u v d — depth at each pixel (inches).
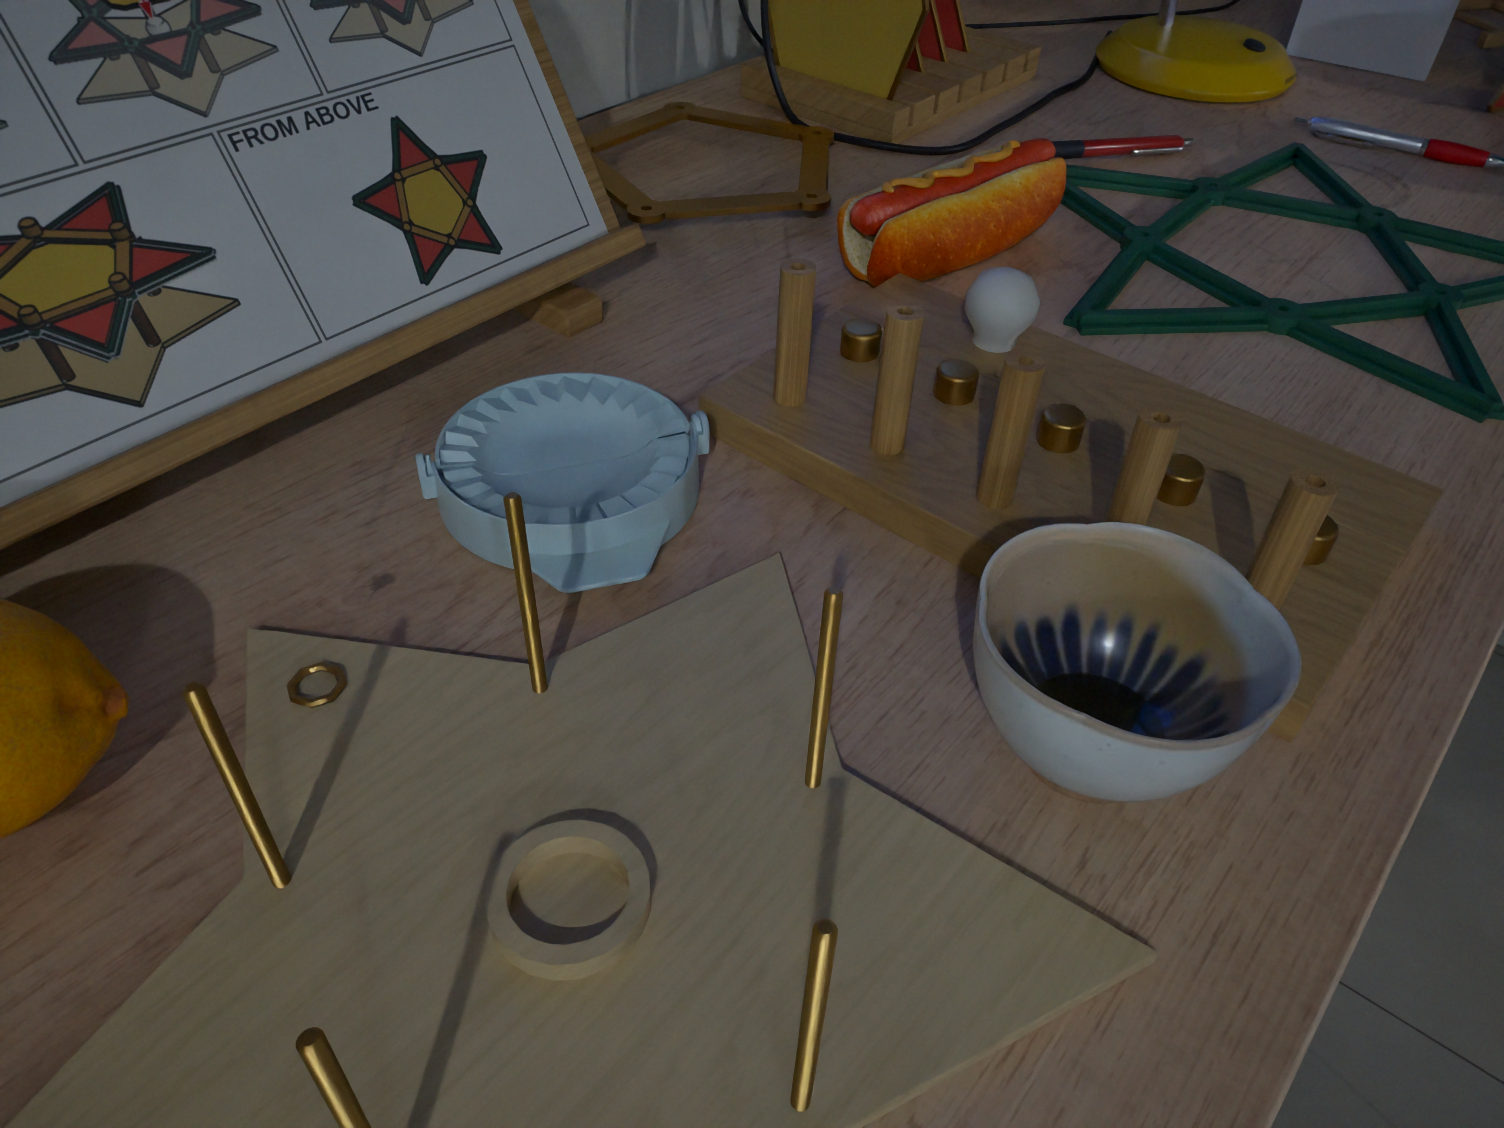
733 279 22.86
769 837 12.59
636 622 15.07
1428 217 26.26
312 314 17.85
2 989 11.23
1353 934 12.19
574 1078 10.53
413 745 13.39
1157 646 14.10
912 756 13.82
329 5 17.94
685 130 28.76
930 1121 10.57
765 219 25.01
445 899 11.88
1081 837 13.01
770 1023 10.99
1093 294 22.15
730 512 17.25
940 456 17.33
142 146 16.13
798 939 11.67
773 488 17.73
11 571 15.74
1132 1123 10.62
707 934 11.68
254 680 14.08
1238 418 18.39
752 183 26.44
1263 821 13.26
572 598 15.71
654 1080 10.54
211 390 16.84
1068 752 11.81
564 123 21.03
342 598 15.56
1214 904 12.41
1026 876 12.33
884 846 12.55
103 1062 10.49
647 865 12.27
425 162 19.11
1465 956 44.01
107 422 15.90
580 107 29.56
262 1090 10.35
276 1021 10.84
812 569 16.33
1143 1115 10.68
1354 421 19.71
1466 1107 39.62
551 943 11.54
